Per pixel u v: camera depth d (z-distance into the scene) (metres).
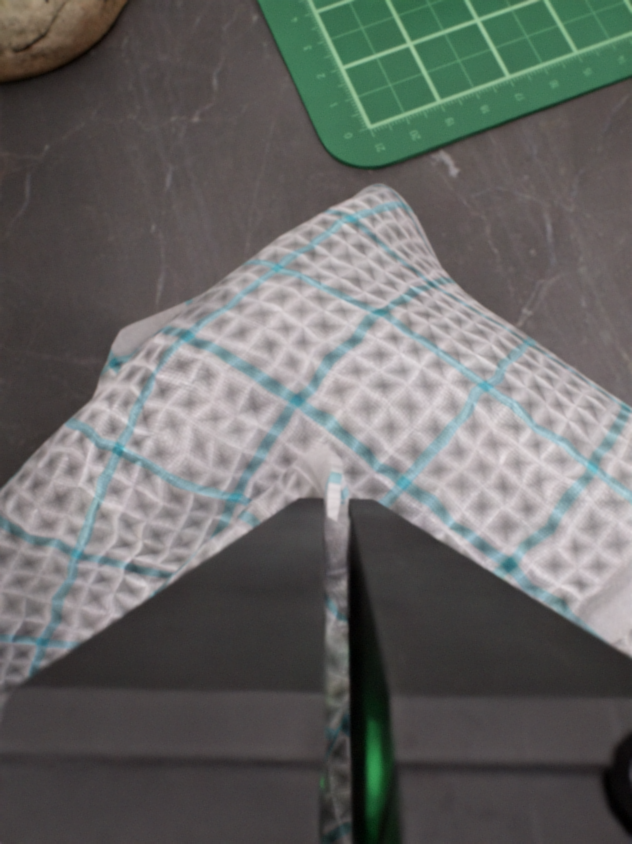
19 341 0.228
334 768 0.184
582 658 0.065
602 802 0.053
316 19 0.252
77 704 0.056
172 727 0.054
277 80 0.249
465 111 0.241
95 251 0.235
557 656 0.065
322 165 0.240
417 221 0.222
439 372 0.160
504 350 0.172
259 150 0.242
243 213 0.236
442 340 0.165
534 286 0.226
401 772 0.054
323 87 0.245
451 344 0.165
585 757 0.053
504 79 0.243
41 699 0.056
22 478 0.175
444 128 0.239
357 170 0.239
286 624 0.072
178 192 0.239
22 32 0.239
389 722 0.057
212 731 0.054
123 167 0.242
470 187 0.236
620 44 0.245
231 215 0.236
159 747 0.053
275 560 0.096
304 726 0.055
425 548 0.105
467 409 0.158
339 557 0.135
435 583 0.087
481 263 0.229
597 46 0.245
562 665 0.063
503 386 0.163
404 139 0.239
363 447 0.156
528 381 0.167
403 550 0.103
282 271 0.175
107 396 0.168
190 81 0.250
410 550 0.103
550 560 0.154
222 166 0.241
